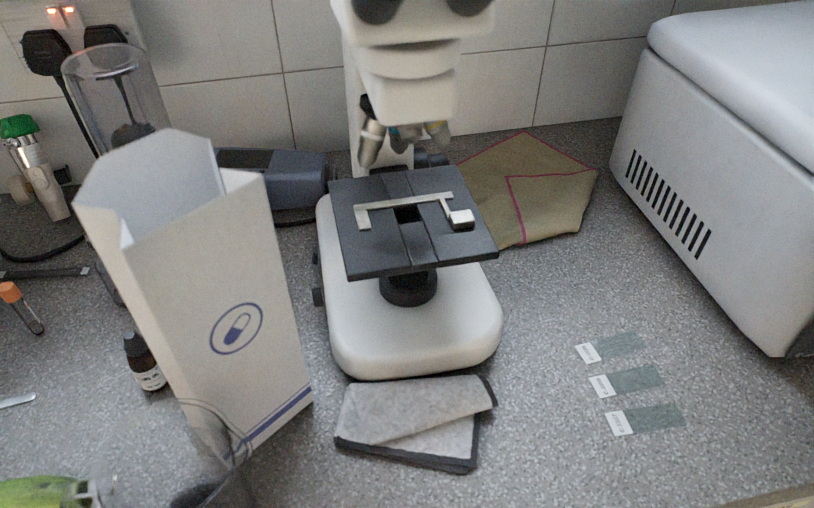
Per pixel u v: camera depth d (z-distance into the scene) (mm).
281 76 797
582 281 689
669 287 680
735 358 604
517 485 506
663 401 567
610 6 828
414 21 368
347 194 568
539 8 807
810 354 569
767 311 567
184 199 412
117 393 579
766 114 529
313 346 621
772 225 541
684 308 656
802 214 506
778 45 603
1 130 712
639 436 540
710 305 659
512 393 576
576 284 685
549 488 504
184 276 364
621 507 491
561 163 866
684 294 672
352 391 553
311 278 696
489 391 553
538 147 899
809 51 590
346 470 518
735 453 526
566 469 517
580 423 550
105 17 664
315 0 734
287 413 542
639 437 539
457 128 922
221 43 747
